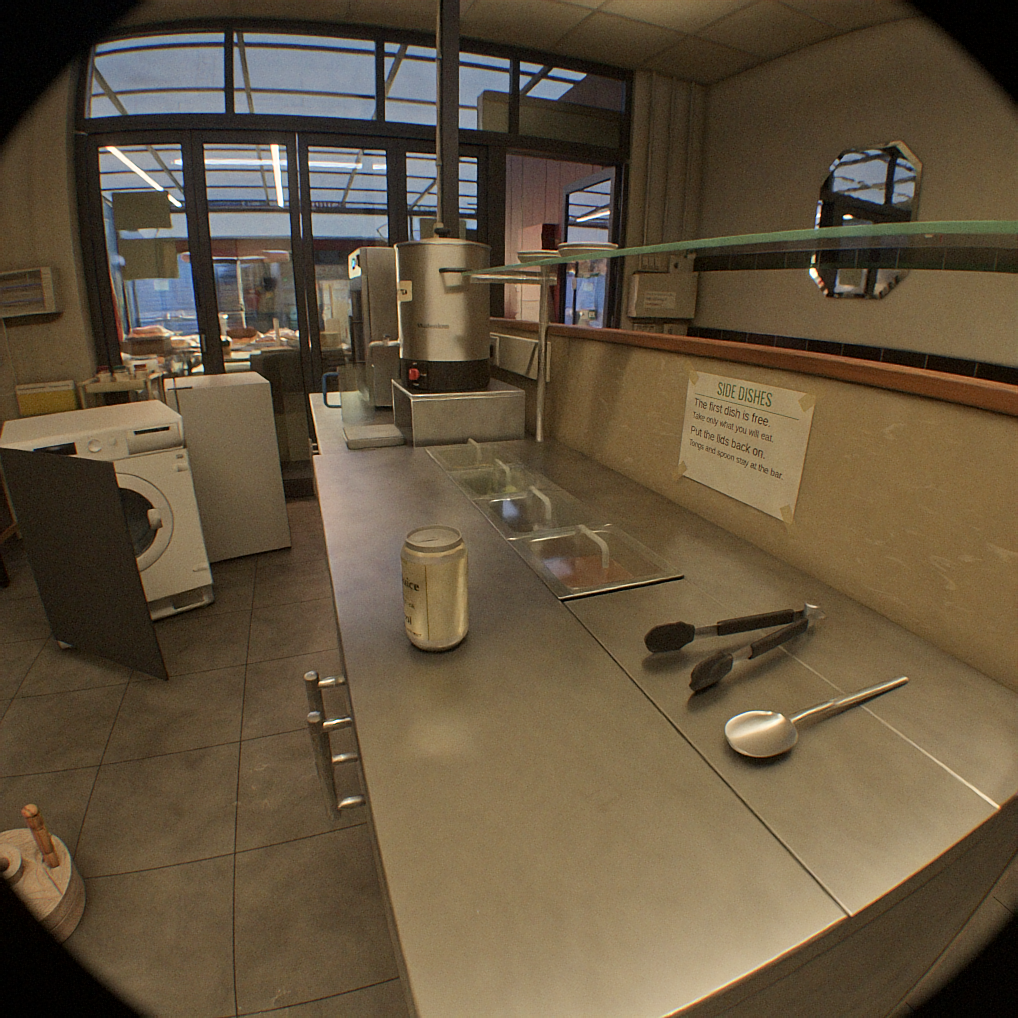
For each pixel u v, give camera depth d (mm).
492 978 271
